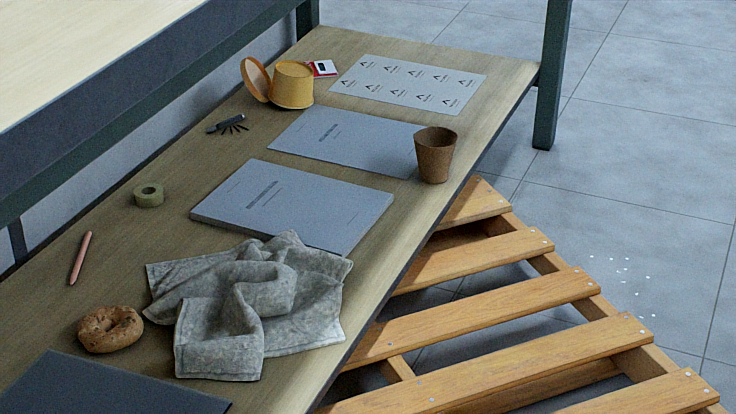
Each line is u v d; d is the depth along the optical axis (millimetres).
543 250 1850
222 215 1742
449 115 2089
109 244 1694
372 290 1589
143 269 1635
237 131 2028
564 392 1687
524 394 1662
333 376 1434
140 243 1696
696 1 3157
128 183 1858
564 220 2128
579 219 2131
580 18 3051
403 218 1763
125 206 1793
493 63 2303
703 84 2671
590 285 1753
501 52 2847
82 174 1868
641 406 1507
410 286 1752
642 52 2843
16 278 1615
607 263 1999
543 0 3174
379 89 2189
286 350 1462
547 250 1855
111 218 1760
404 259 1660
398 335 1638
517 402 1647
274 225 1717
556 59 2249
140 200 1784
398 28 2991
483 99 2151
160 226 1740
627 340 1632
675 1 3159
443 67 2285
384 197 1793
